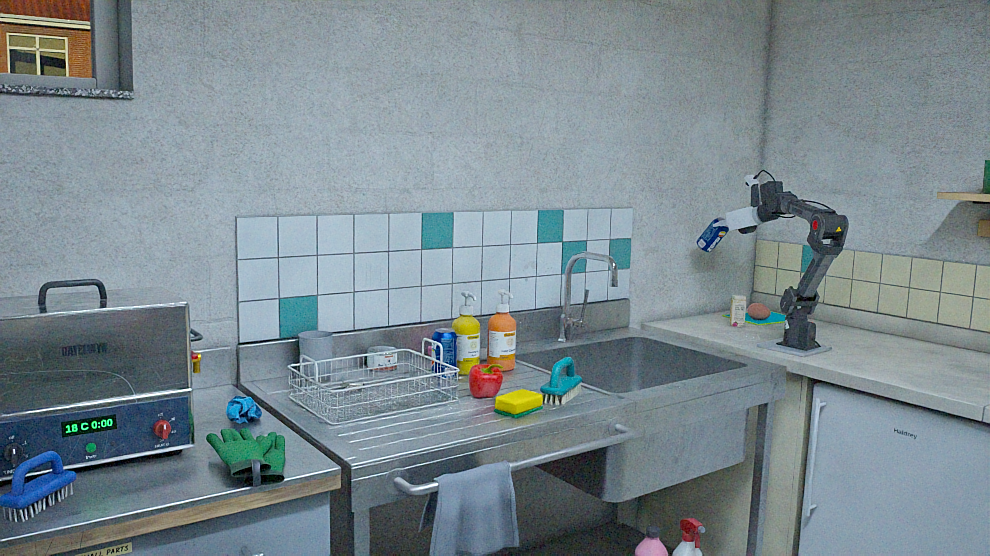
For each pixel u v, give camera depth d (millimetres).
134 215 1707
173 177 1745
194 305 1809
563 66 2353
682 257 2776
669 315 2775
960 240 2410
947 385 1989
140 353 1342
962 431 1888
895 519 2038
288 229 1910
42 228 1605
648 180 2627
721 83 2781
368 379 1917
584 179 2460
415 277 2138
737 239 2946
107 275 1691
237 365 1880
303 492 1347
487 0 2167
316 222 1954
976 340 2374
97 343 1299
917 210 2512
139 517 1189
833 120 2727
